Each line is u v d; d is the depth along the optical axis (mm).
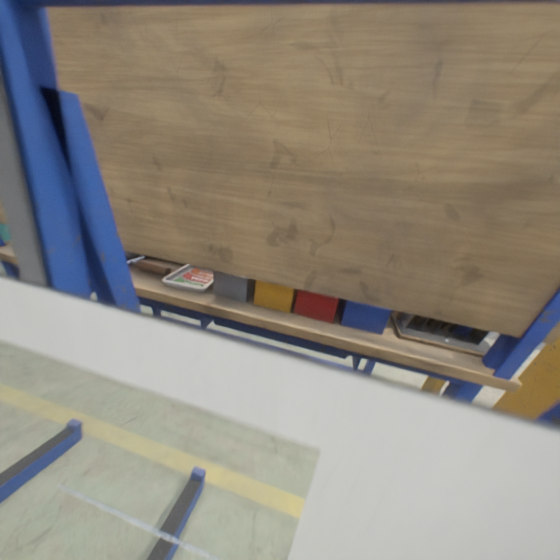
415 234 394
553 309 383
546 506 189
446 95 312
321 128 364
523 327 412
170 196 482
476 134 321
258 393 226
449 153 337
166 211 499
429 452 200
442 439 193
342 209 407
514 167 325
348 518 251
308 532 275
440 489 209
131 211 523
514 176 329
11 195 232
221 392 238
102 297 363
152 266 684
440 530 224
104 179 505
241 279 578
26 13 203
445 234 382
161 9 352
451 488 206
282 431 234
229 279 590
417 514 225
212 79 374
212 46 355
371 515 241
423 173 355
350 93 337
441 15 283
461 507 210
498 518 204
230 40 347
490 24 277
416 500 220
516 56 282
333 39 317
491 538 212
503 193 340
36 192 236
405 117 332
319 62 331
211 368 231
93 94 433
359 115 345
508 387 461
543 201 333
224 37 347
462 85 304
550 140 305
